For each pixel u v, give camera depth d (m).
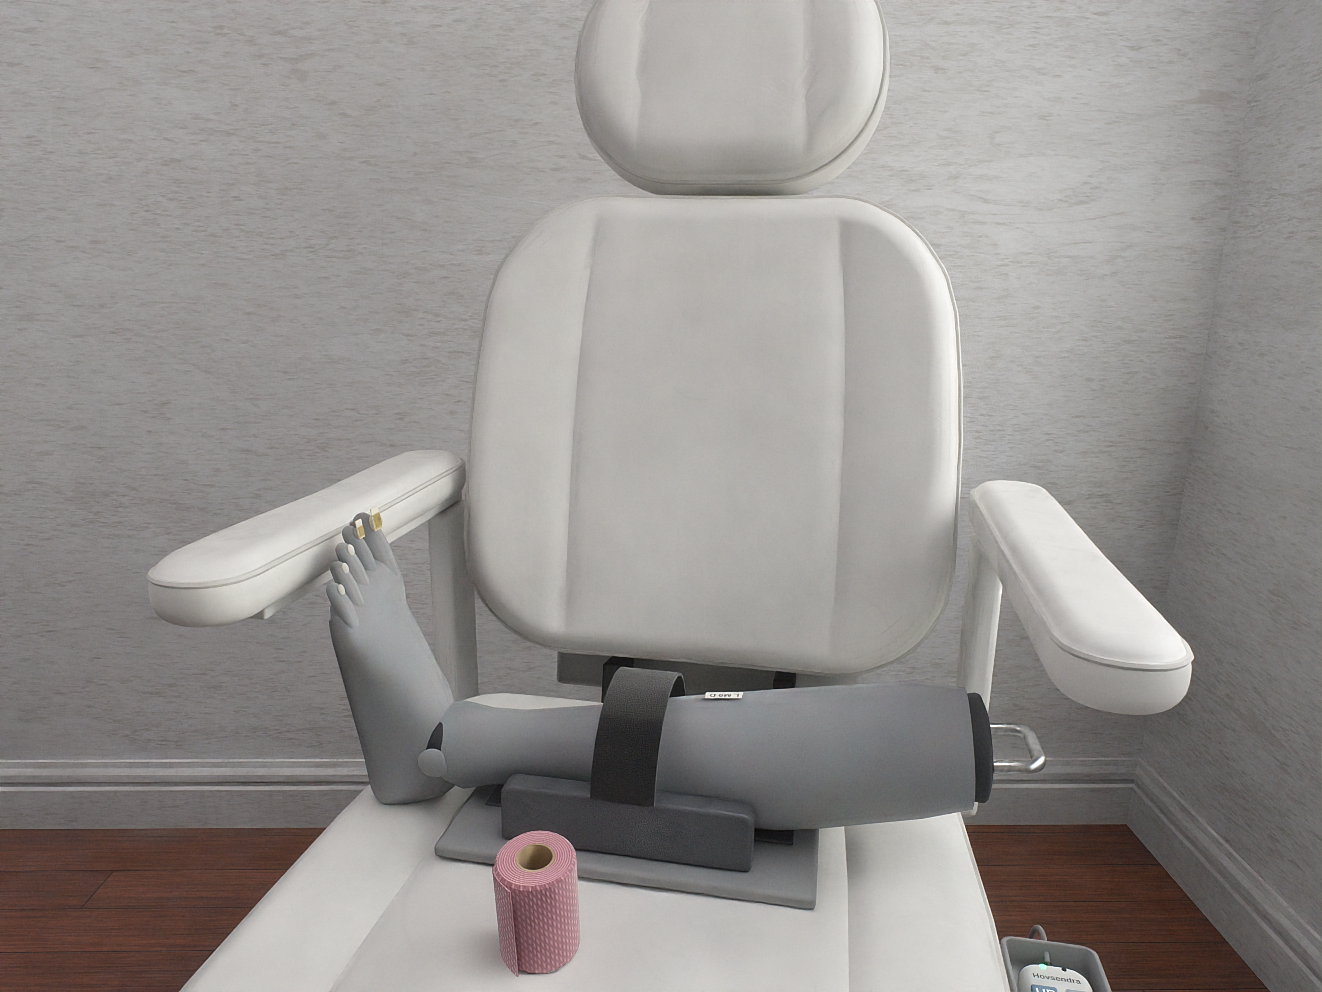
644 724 0.704
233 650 1.590
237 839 1.628
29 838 1.622
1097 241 1.456
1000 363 1.501
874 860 0.736
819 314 0.967
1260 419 1.374
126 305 1.438
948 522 0.945
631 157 1.009
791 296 0.972
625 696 0.724
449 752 0.759
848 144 0.978
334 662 1.601
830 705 0.705
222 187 1.398
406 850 0.740
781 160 0.977
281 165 1.392
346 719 1.629
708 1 0.972
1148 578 1.605
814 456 0.976
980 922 0.679
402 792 0.784
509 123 1.387
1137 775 1.677
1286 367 1.319
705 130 0.979
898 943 0.643
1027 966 0.729
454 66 1.364
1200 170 1.433
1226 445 1.453
